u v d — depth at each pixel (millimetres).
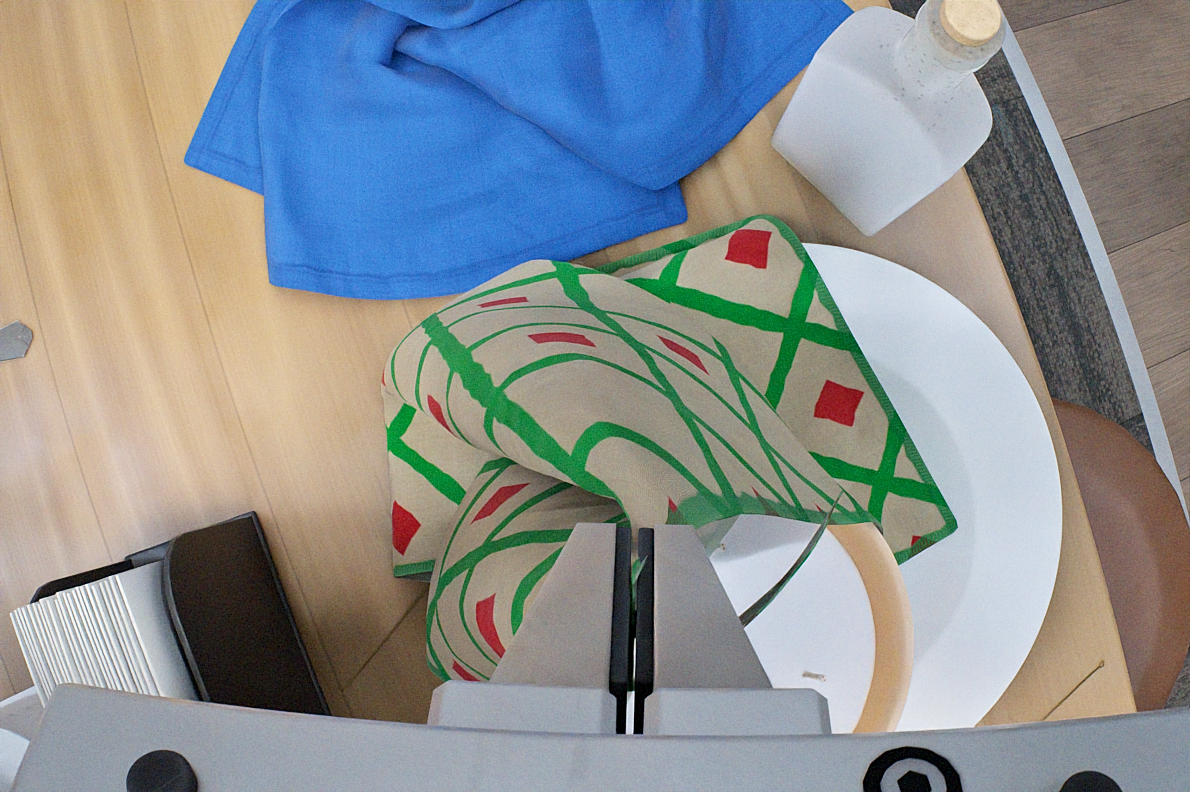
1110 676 433
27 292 452
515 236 444
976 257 440
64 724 77
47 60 455
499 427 221
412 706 442
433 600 330
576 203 443
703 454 207
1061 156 1353
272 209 434
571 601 118
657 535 129
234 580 397
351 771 76
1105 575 689
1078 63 1355
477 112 439
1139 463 700
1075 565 435
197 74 452
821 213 442
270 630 414
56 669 319
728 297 409
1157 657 688
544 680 106
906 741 77
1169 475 1337
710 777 75
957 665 408
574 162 444
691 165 434
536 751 78
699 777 75
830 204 442
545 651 110
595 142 431
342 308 447
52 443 450
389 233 443
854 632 367
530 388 211
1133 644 687
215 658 352
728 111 438
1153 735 75
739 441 271
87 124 453
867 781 74
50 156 454
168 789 71
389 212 442
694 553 126
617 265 443
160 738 77
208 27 453
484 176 445
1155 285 1344
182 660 343
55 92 454
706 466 198
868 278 411
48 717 78
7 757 371
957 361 411
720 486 194
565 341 253
